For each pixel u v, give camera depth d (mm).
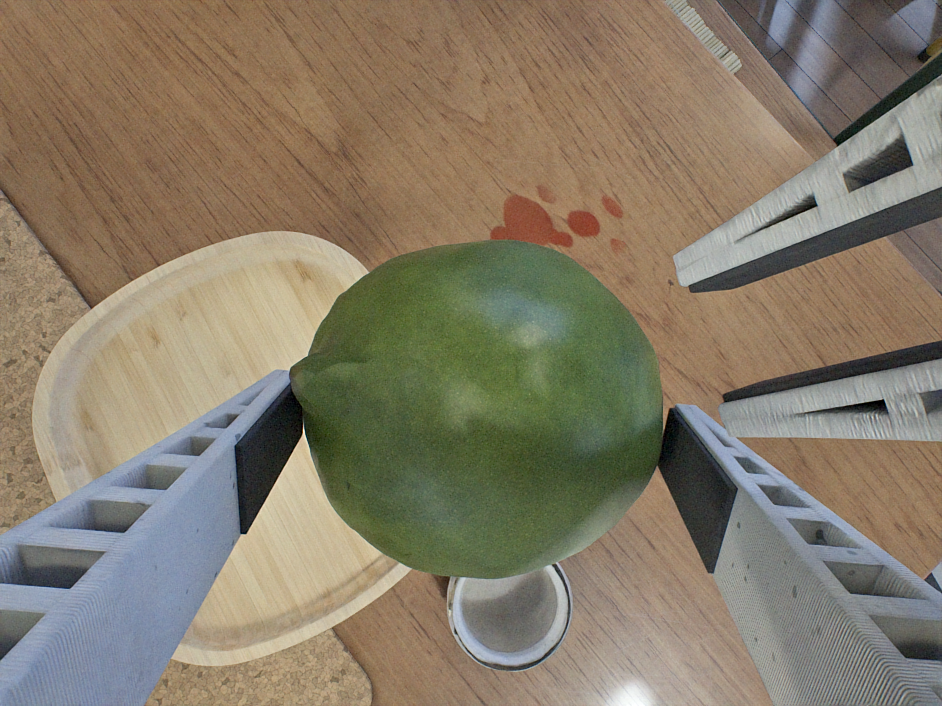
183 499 66
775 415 64
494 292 83
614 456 84
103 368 275
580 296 89
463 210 361
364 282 95
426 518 81
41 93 361
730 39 704
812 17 1227
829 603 59
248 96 365
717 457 87
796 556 65
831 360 357
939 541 344
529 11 380
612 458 84
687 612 334
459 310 81
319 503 272
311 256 286
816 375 61
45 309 339
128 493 66
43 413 258
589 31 380
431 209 360
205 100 364
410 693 323
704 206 367
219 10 372
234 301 284
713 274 68
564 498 82
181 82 365
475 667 326
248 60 368
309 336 284
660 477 343
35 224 350
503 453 77
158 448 75
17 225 345
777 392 64
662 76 377
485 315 80
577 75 375
